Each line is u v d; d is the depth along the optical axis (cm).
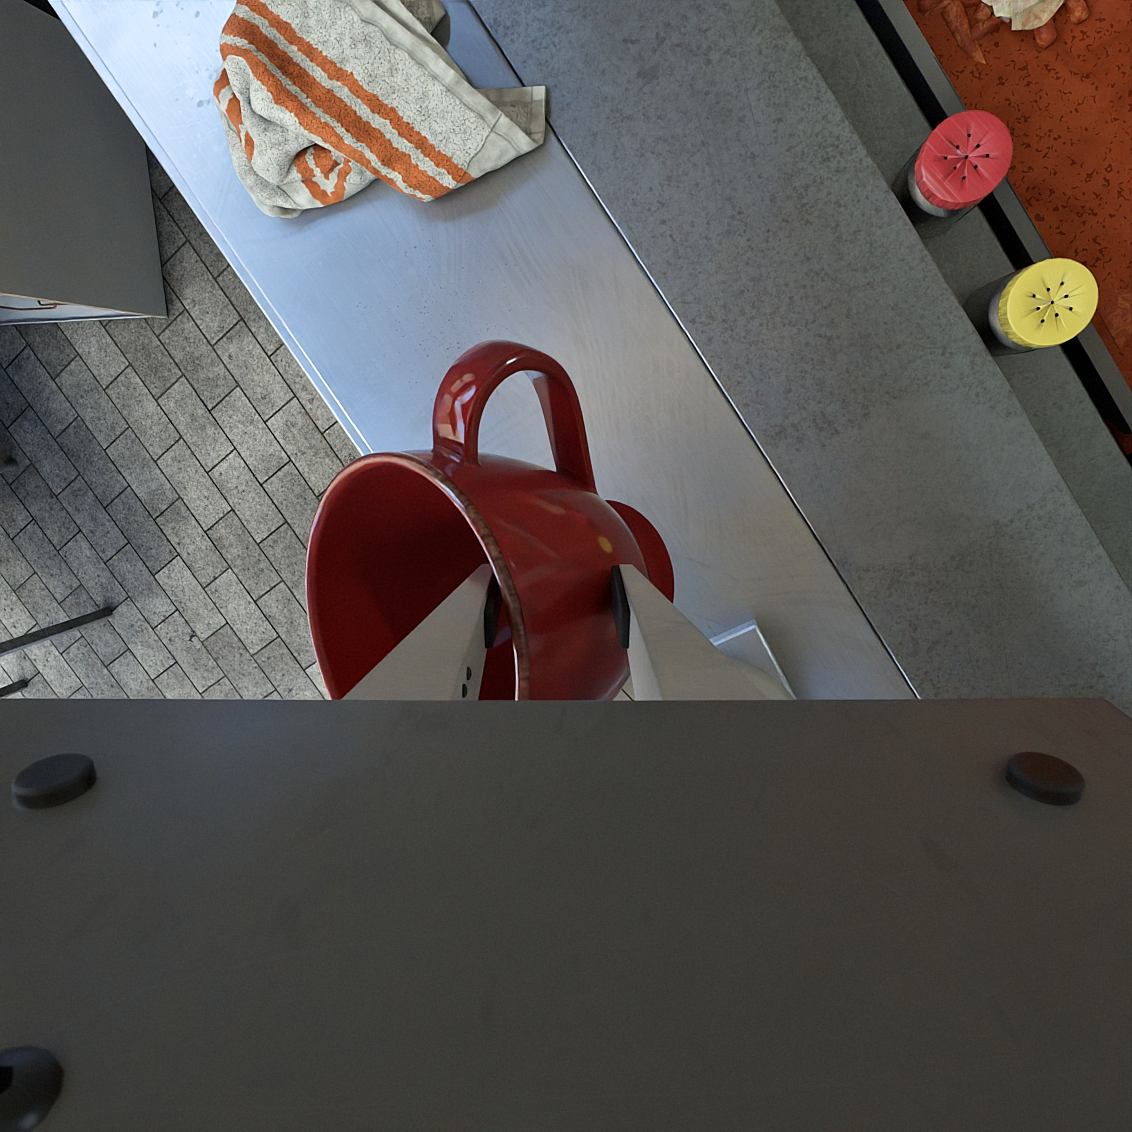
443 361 53.5
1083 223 53.5
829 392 48.5
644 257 48.9
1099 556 47.4
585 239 49.4
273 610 169.6
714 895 5.1
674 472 52.0
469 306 52.2
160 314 154.9
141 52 52.6
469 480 17.7
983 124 40.9
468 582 17.3
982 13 51.2
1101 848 5.6
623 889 5.2
